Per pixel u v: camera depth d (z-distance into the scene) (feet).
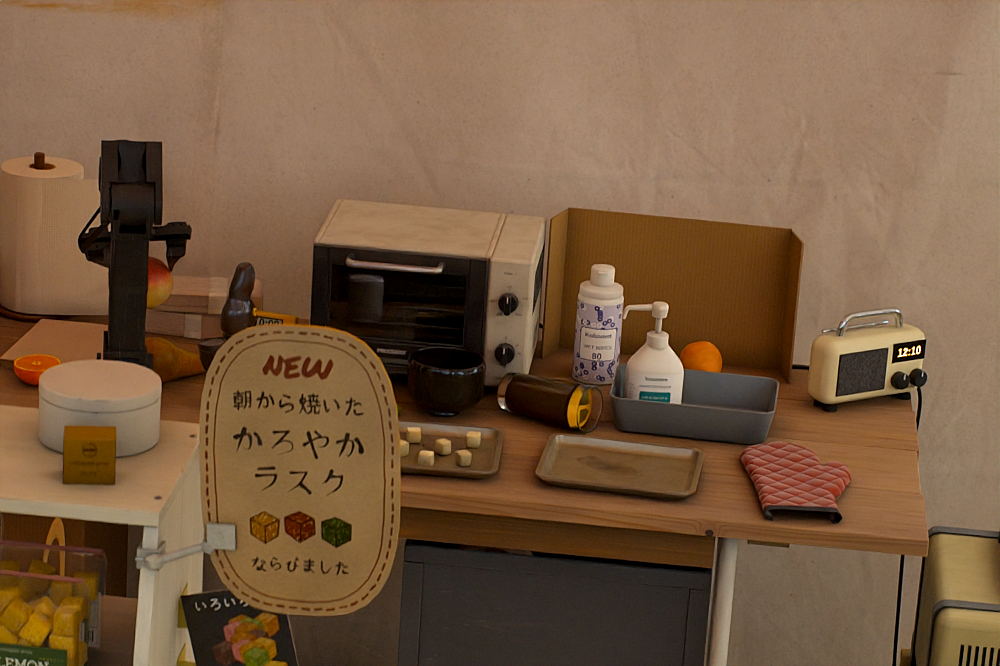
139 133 16.321
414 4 15.987
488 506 13.793
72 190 15.569
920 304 16.149
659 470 14.226
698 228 15.642
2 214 15.716
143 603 7.415
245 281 14.497
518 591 14.308
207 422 7.292
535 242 15.159
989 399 16.286
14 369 14.822
